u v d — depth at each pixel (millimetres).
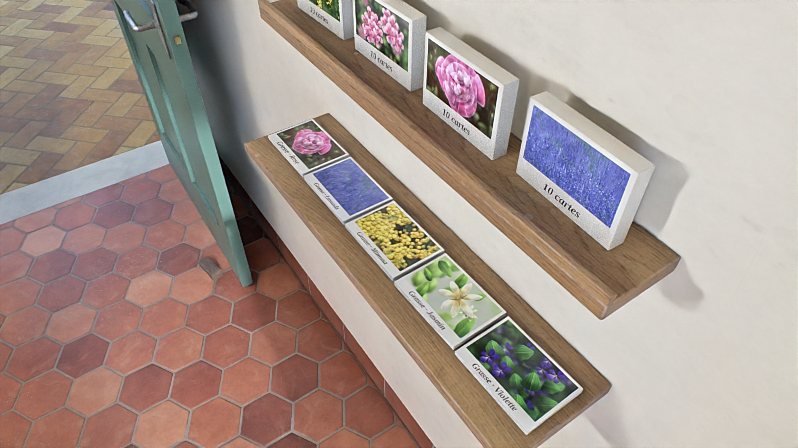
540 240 599
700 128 527
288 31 947
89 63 3279
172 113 1981
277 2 1022
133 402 1815
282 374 1891
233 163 2317
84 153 2699
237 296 2115
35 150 2713
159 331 2004
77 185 2539
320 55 876
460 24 756
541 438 740
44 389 1843
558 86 654
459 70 695
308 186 1080
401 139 767
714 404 652
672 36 513
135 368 1900
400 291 904
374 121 1087
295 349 1960
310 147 1149
